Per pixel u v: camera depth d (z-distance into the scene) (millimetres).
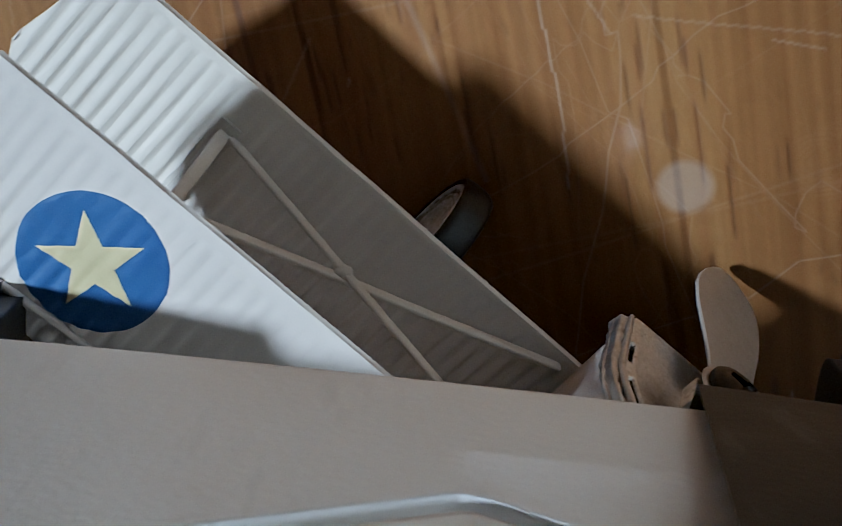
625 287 182
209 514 63
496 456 73
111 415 73
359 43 173
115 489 64
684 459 75
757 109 168
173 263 137
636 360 150
